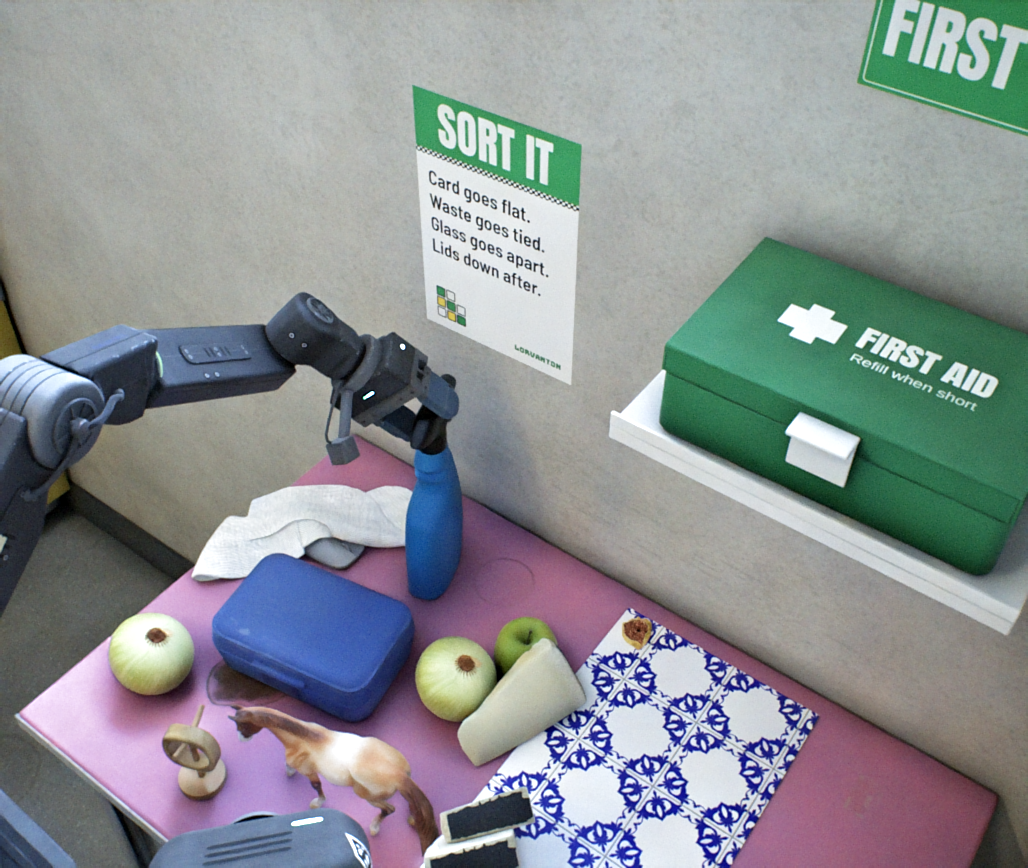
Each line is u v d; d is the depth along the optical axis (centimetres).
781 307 91.2
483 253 124.7
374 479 154.9
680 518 129.7
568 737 126.6
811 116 92.2
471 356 136.2
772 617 129.7
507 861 102.9
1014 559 84.5
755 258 96.1
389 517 149.5
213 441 190.5
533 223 117.6
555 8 101.3
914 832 119.5
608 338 120.5
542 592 141.5
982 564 81.9
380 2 113.4
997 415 82.5
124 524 234.8
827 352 87.3
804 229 98.5
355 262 139.6
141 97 147.4
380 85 119.9
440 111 116.7
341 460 116.8
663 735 127.0
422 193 125.2
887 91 87.1
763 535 123.0
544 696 125.2
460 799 121.1
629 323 117.4
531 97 108.6
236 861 43.0
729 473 88.9
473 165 118.1
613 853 116.9
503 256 123.1
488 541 147.3
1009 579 83.1
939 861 117.3
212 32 131.6
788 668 133.0
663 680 132.3
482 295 128.7
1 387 87.7
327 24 119.6
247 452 185.3
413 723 127.7
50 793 200.6
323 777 122.7
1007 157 84.6
